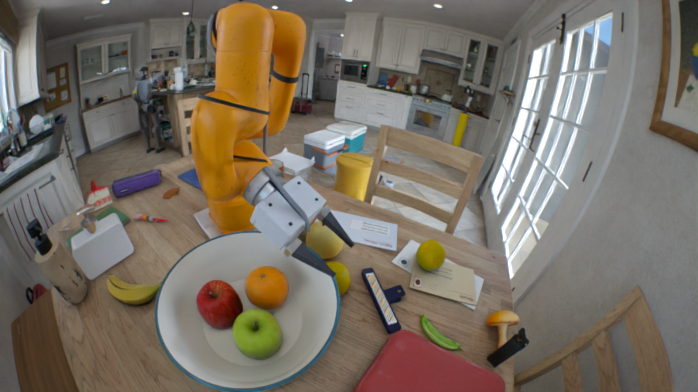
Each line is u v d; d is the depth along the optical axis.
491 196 2.177
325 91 7.381
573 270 0.563
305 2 3.051
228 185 0.306
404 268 0.492
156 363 0.229
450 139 3.886
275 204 0.334
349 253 0.519
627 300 0.208
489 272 0.499
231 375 0.235
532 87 1.451
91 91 2.250
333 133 2.737
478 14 2.088
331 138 2.558
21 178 0.335
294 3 3.110
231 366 0.256
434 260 0.446
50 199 0.544
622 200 0.366
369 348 0.331
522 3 1.263
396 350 0.264
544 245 0.861
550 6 0.875
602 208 0.473
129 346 0.230
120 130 2.963
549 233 0.846
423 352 0.261
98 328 0.224
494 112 3.012
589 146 0.606
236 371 0.247
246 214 0.501
